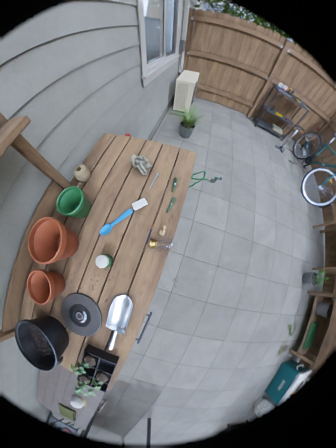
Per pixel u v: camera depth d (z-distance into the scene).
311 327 0.621
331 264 0.844
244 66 1.112
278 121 1.667
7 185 0.306
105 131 0.729
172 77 1.477
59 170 0.530
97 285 0.416
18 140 0.237
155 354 0.936
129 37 0.403
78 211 0.411
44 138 0.386
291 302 0.942
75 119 0.481
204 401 0.629
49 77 0.255
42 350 0.279
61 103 0.368
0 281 0.323
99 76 0.449
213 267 1.189
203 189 1.455
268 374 0.626
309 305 0.860
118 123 0.833
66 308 0.382
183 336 0.989
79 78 0.367
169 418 0.544
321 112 0.834
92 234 0.474
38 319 0.314
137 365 0.895
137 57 0.587
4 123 0.178
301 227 1.224
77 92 0.403
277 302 0.980
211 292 1.113
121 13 0.227
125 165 0.563
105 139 0.629
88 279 0.423
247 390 0.590
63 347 0.294
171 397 0.705
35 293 0.331
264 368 0.685
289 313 0.899
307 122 1.227
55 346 0.260
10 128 0.159
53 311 0.382
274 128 1.682
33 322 0.273
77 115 0.480
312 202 1.244
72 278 0.425
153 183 0.527
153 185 0.525
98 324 0.365
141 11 0.267
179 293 1.133
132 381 0.816
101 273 0.429
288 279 1.045
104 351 0.333
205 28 0.776
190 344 0.953
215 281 1.144
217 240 1.269
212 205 1.389
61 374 0.452
